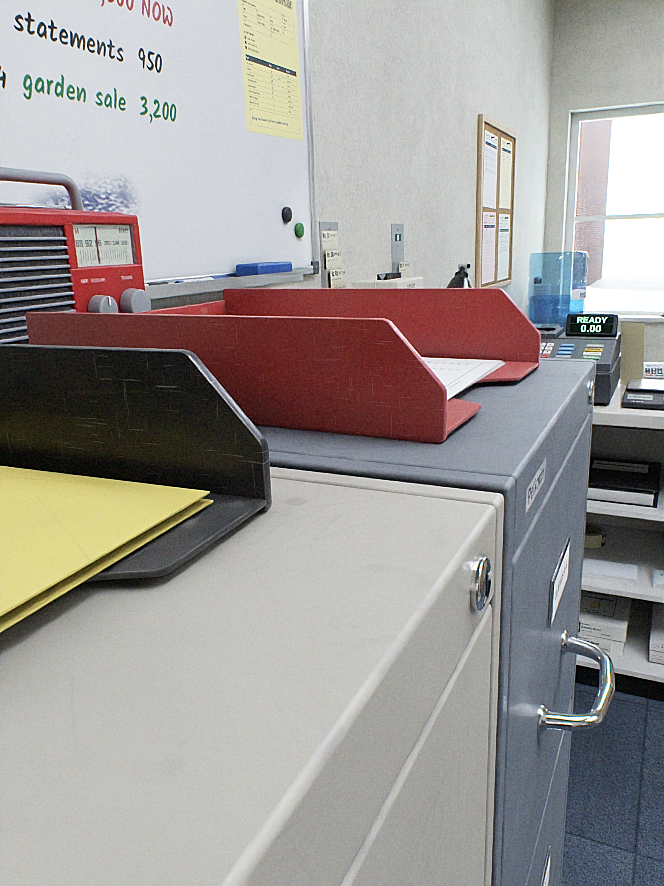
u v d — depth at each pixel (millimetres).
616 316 2238
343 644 205
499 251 3087
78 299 689
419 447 398
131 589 243
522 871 498
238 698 182
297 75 1407
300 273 1359
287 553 267
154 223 1067
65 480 315
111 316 492
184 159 1117
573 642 595
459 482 343
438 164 2277
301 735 168
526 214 3603
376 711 190
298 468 380
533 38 3395
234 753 163
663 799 1855
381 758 197
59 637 214
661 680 2174
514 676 392
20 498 293
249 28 1244
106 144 965
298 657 200
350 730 174
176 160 1099
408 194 2056
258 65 1280
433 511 304
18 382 344
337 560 260
